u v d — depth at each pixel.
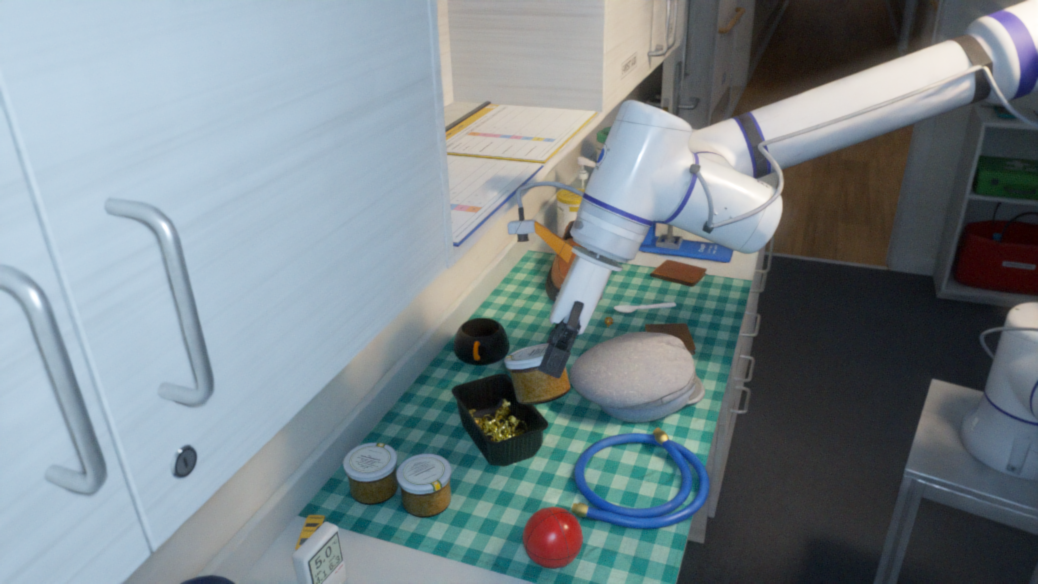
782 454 2.698
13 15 0.375
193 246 0.513
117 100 0.440
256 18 0.537
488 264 1.893
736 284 1.887
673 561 1.123
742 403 2.967
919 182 3.697
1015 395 1.393
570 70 1.427
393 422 1.434
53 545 0.442
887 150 5.658
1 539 0.410
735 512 2.456
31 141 0.394
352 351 0.725
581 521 1.199
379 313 0.762
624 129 0.988
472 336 1.667
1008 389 1.404
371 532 1.190
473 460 1.334
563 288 1.033
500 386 1.449
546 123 1.362
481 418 1.427
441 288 1.659
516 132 1.318
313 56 0.604
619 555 1.136
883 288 3.763
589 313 1.023
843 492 2.521
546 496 1.251
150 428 0.500
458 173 1.137
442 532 1.186
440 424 1.426
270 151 0.573
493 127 1.348
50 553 0.440
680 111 3.170
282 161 0.588
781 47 9.216
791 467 2.636
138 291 0.475
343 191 0.672
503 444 1.282
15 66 0.380
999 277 3.502
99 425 0.461
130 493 0.498
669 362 1.403
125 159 0.451
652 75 3.382
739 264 1.986
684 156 1.003
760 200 1.019
